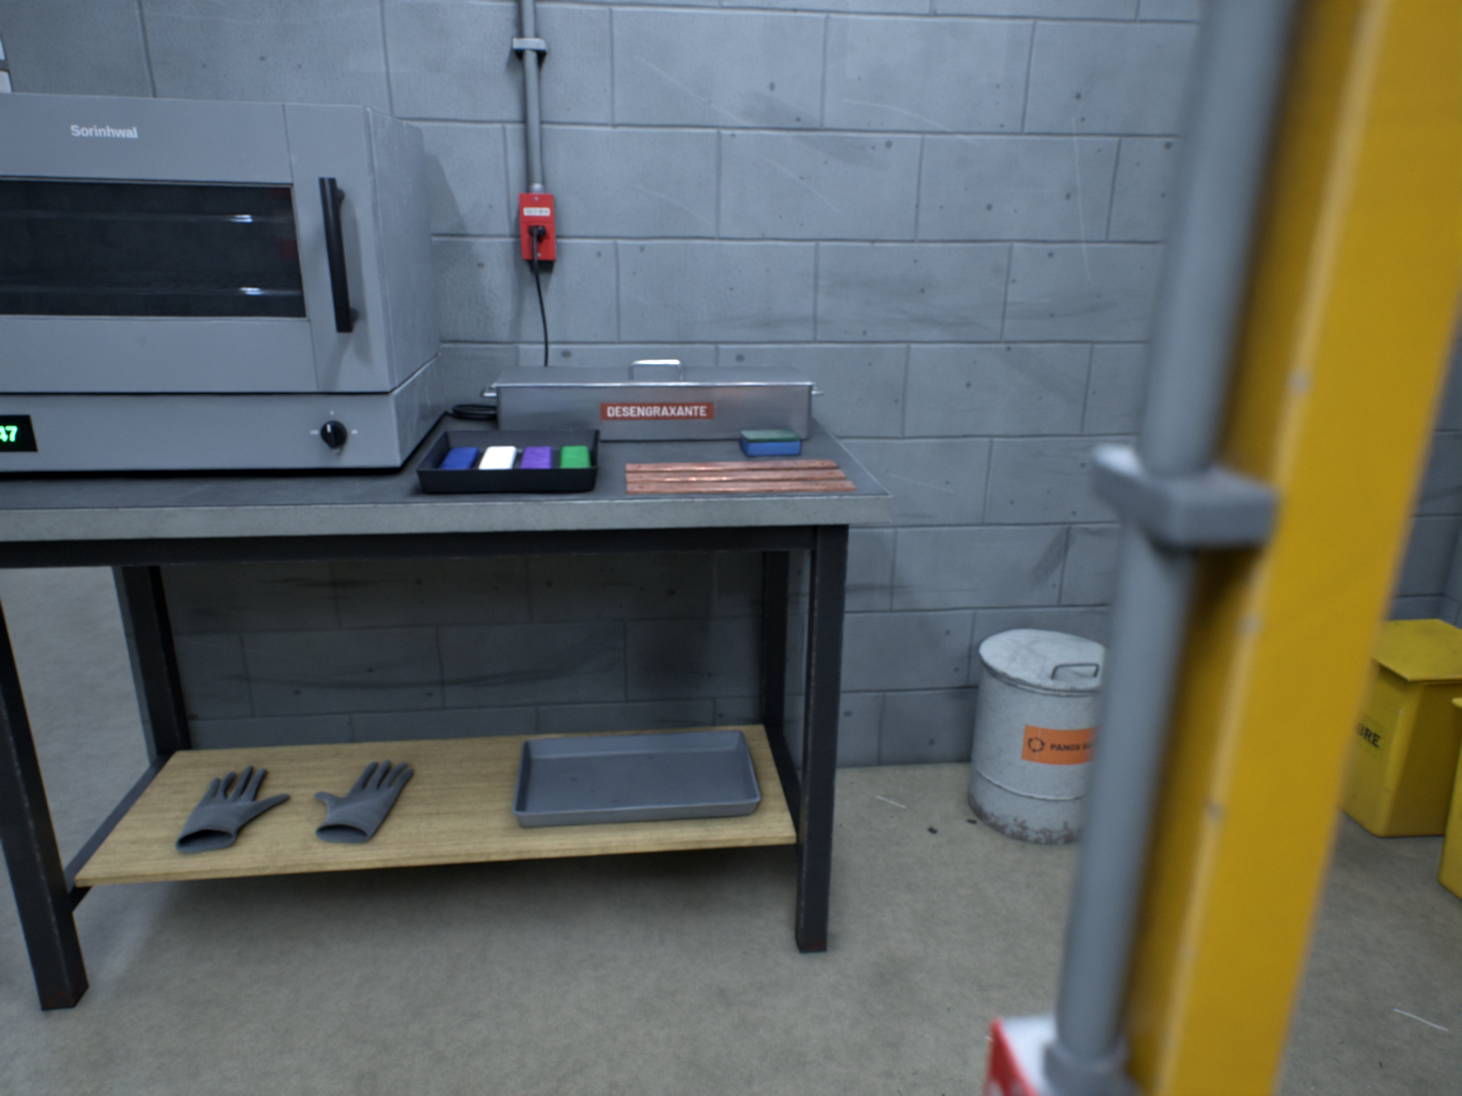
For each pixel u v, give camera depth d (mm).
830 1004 1689
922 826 2179
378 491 1466
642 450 1739
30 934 1617
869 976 1752
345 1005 1676
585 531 1517
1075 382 2159
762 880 1996
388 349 1487
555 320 1996
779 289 2026
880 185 1984
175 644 2121
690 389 1782
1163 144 2021
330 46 1803
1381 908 1952
